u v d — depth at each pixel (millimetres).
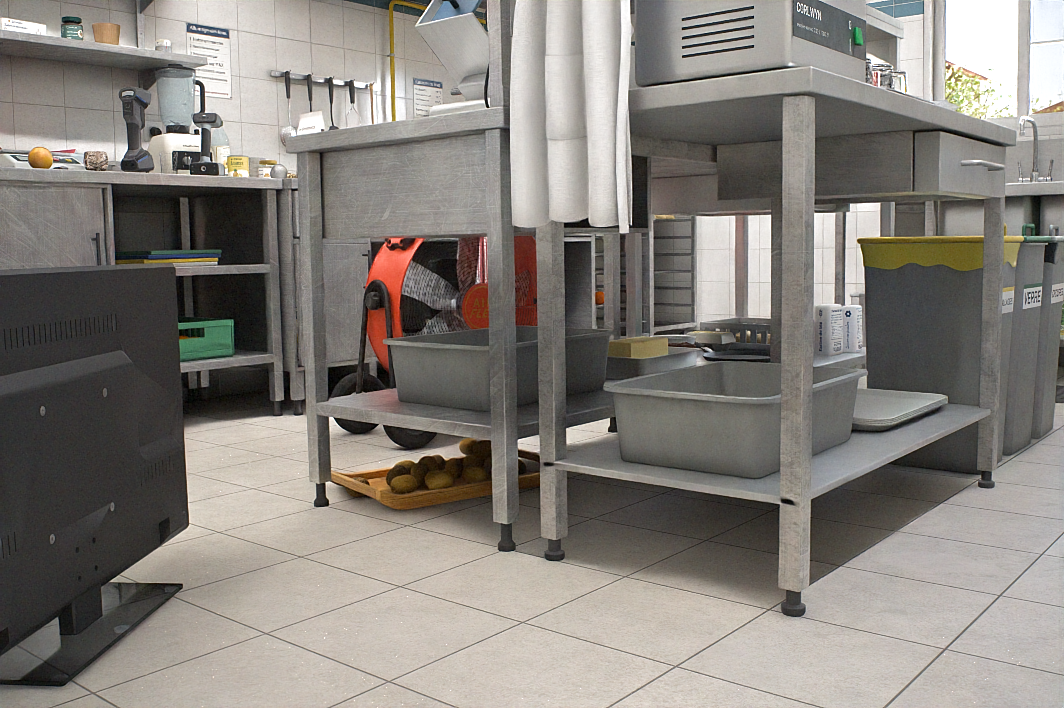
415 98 5248
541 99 1882
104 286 1769
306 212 2412
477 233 2126
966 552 2029
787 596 1710
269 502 2544
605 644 1598
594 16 1754
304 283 2441
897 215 5479
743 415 1802
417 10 5225
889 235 3626
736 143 2372
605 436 3368
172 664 1537
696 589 1848
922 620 1667
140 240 4126
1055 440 3150
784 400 1672
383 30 5057
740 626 1662
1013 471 2737
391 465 2966
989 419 2533
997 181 2412
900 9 5360
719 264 6210
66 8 3828
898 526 2230
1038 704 1346
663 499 2515
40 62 3766
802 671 1479
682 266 6380
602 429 3499
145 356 1931
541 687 1444
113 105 4000
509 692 1429
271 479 2803
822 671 1477
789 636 1614
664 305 6436
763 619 1691
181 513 2037
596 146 1767
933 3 5291
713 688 1429
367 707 1386
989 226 2491
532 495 2579
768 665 1503
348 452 3167
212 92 4338
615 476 1909
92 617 1671
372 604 1797
